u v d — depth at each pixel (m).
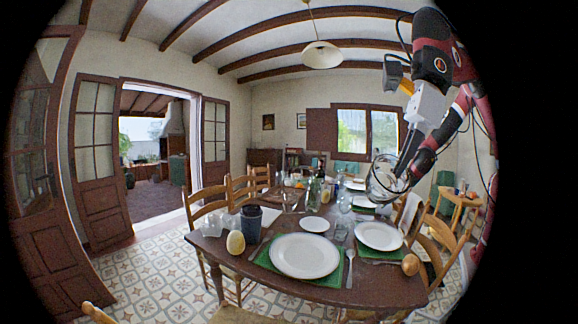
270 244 0.510
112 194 1.216
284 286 0.313
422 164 0.283
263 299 0.826
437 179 1.306
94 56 0.704
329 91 2.615
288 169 3.148
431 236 0.814
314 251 0.438
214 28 1.347
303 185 1.347
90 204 0.930
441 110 0.067
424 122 0.098
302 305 0.725
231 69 2.433
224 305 0.458
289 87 3.099
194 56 1.969
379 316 0.181
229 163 2.935
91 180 0.959
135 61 1.228
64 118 0.628
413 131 0.132
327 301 0.237
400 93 1.681
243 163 3.688
